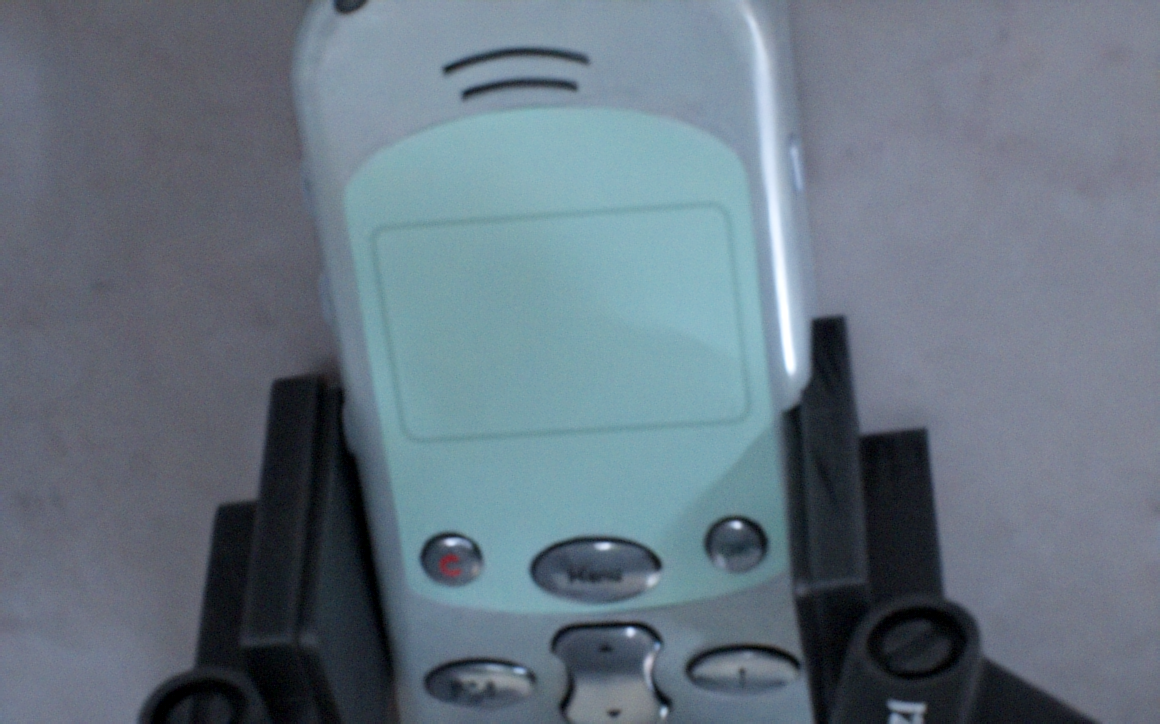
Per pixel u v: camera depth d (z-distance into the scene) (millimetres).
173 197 330
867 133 318
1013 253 323
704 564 316
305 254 331
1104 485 334
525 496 315
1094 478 334
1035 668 345
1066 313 325
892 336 328
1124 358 327
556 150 297
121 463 345
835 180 321
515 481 314
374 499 317
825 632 291
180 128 326
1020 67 313
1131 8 309
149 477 346
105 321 337
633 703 324
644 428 310
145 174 329
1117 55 312
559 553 316
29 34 323
